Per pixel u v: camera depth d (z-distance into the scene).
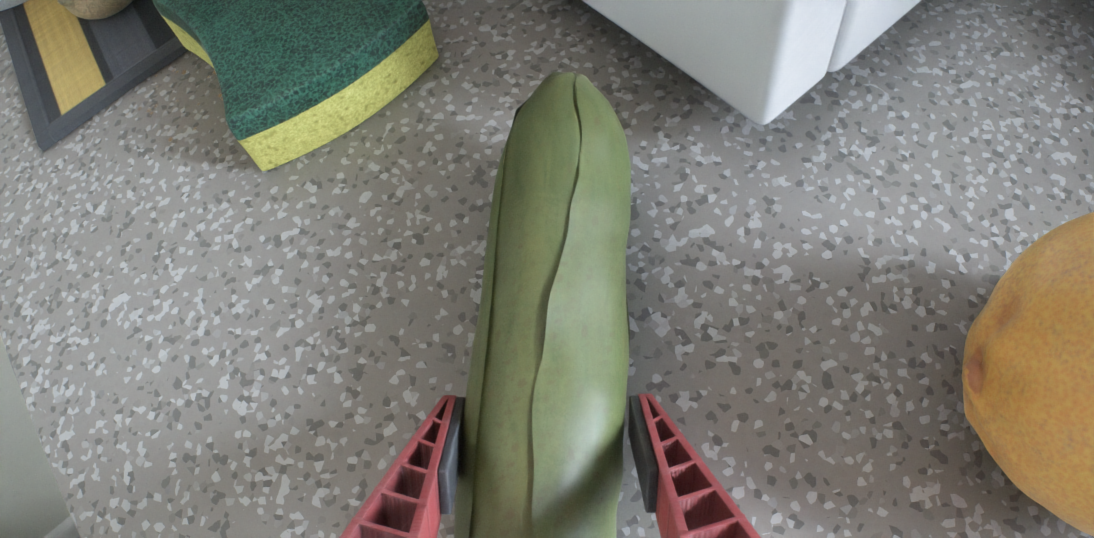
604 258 0.156
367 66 0.209
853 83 0.214
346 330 0.192
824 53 0.182
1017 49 0.214
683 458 0.136
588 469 0.139
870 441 0.164
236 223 0.213
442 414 0.154
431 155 0.217
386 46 0.210
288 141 0.214
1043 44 0.215
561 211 0.156
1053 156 0.194
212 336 0.196
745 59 0.174
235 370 0.190
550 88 0.175
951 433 0.162
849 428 0.166
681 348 0.180
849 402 0.169
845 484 0.160
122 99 0.248
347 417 0.181
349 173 0.217
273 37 0.209
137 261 0.211
